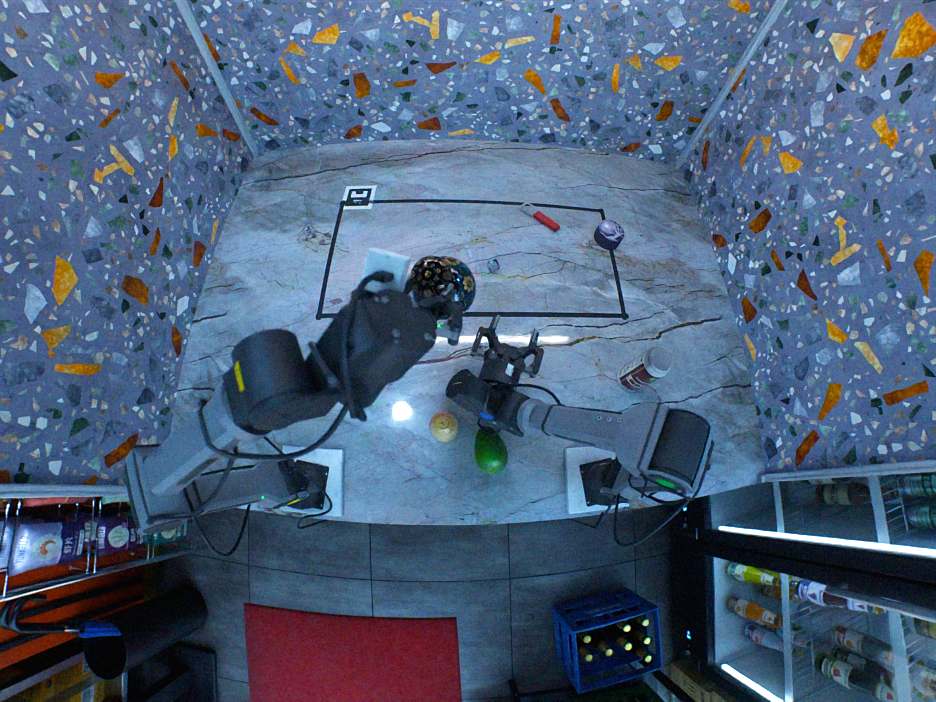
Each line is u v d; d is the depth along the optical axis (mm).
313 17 642
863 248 485
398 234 930
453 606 1274
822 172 556
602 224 939
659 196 1067
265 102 855
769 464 742
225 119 824
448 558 1353
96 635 647
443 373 802
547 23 700
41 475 347
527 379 810
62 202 382
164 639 855
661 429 359
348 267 885
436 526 1401
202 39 617
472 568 1343
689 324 894
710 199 986
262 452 704
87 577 632
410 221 948
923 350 376
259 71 753
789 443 683
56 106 335
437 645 1195
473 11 673
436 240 929
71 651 749
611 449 406
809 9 473
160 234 648
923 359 375
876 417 459
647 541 1410
